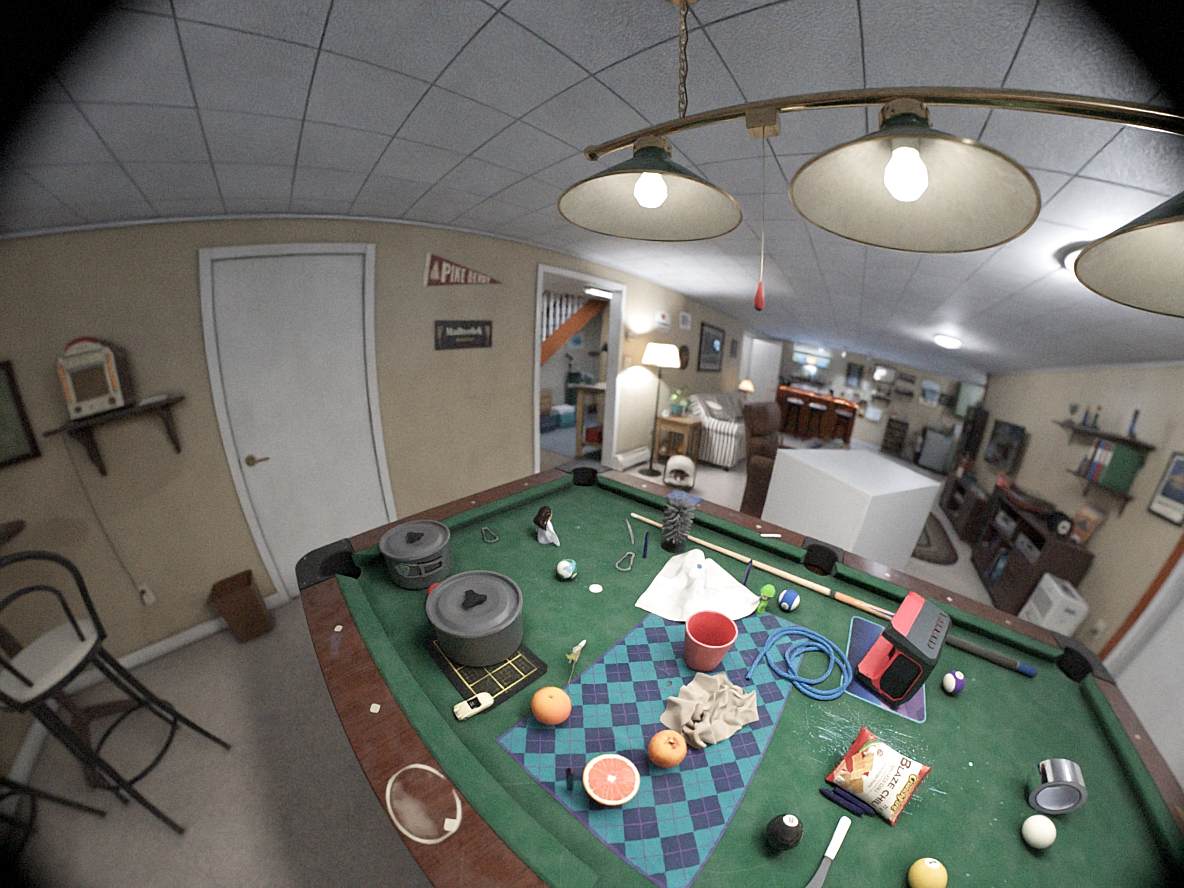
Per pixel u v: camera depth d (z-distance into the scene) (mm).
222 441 1079
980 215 198
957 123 294
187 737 623
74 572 284
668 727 512
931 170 211
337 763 831
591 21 321
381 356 1668
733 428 3868
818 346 6894
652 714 539
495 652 600
